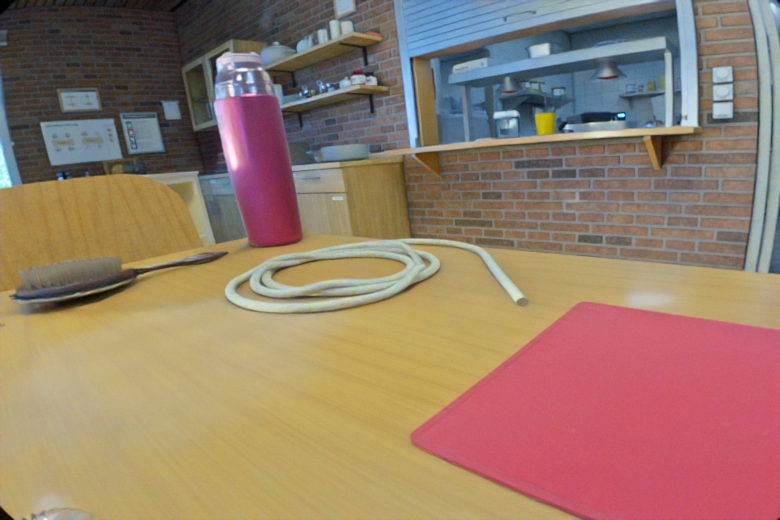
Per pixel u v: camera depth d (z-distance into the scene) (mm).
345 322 272
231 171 533
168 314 316
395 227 2543
